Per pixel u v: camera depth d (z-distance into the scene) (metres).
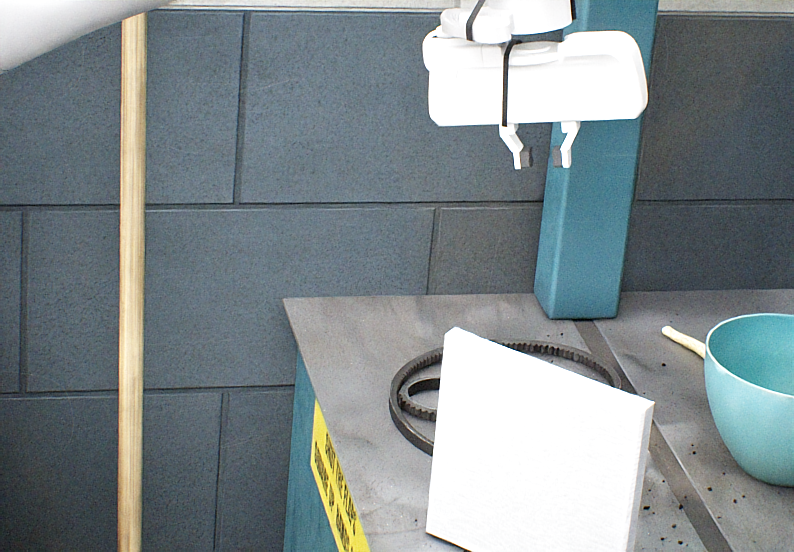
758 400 2.166
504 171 2.590
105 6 1.981
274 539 2.724
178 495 2.671
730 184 2.660
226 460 2.666
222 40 2.454
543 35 2.532
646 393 2.397
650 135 2.611
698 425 2.344
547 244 2.528
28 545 2.655
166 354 2.593
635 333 2.522
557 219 2.490
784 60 2.609
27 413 2.585
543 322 2.527
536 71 2.142
